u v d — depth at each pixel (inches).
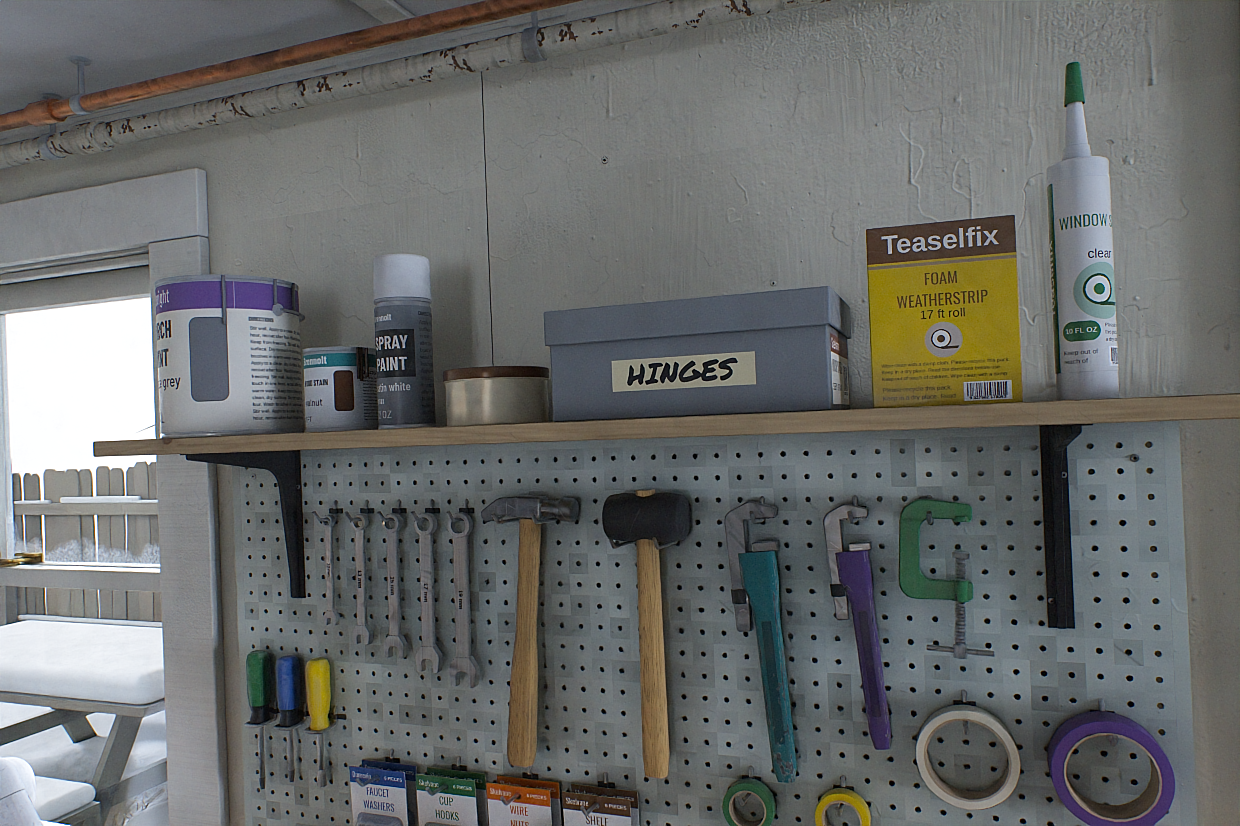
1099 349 30.08
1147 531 33.75
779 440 38.72
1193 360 33.96
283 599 48.41
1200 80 33.82
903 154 37.67
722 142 40.46
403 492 45.62
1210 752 33.84
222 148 50.89
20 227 55.67
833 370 31.62
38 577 58.48
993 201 36.43
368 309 47.40
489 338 44.80
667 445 40.54
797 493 38.45
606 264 42.52
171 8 41.96
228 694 50.99
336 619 46.18
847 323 35.38
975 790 35.98
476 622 44.14
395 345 39.30
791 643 38.59
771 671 37.36
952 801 34.99
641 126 41.85
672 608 40.50
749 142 40.02
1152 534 33.70
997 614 35.64
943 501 35.43
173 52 46.71
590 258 42.81
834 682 37.94
